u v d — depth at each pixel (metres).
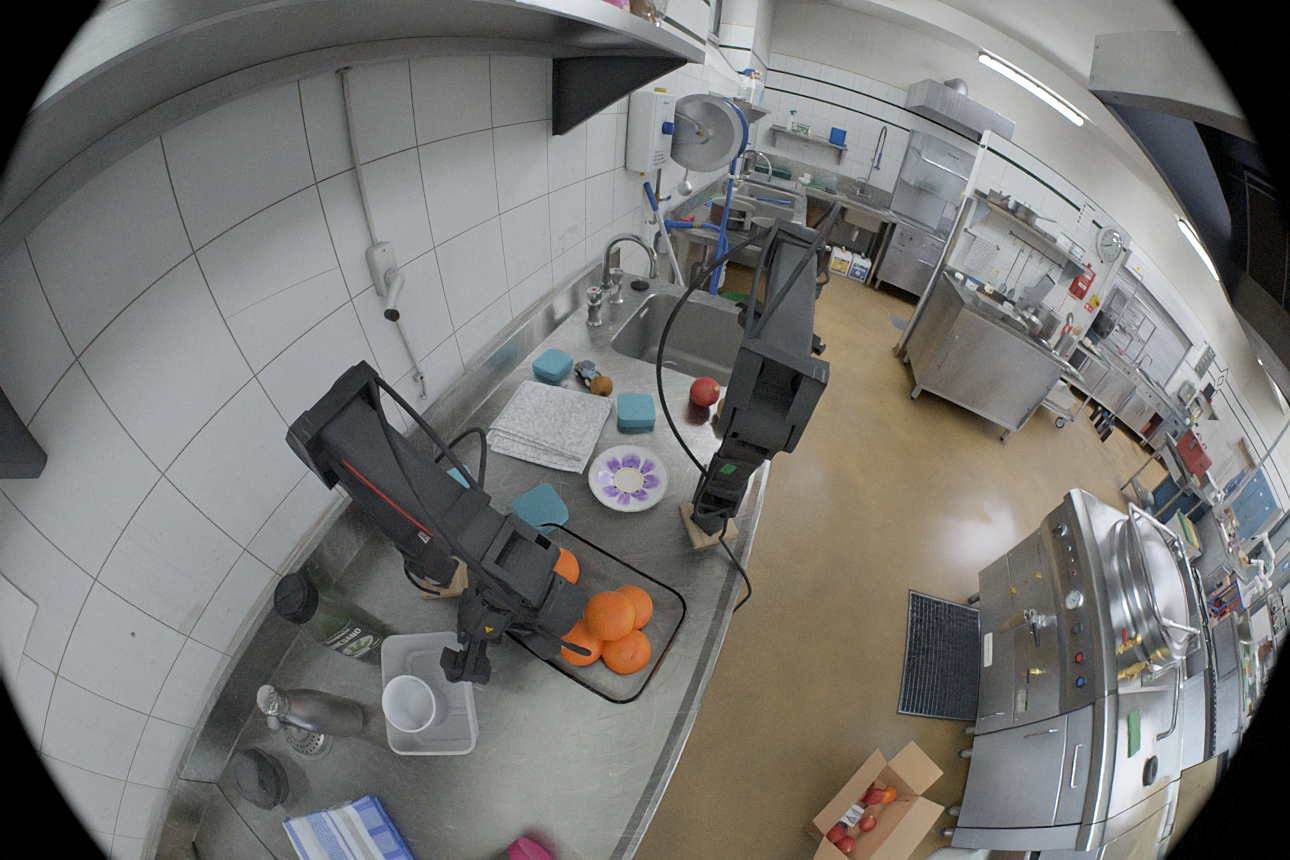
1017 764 0.517
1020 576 1.013
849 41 2.392
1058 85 0.962
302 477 0.491
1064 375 2.112
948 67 2.032
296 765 0.305
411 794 0.340
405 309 0.615
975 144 2.479
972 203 1.740
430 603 0.567
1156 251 1.419
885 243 3.454
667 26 0.962
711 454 0.834
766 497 1.830
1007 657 0.879
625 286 1.324
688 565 0.659
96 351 0.118
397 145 0.439
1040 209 1.438
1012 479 1.971
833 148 3.398
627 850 0.324
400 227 0.528
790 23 2.505
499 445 0.802
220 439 0.328
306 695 0.312
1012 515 1.760
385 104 0.375
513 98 0.604
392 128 0.412
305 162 0.314
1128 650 0.360
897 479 1.940
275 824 0.202
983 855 0.409
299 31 0.132
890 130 2.928
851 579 1.533
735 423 0.380
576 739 0.448
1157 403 1.997
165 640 0.212
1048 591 0.817
